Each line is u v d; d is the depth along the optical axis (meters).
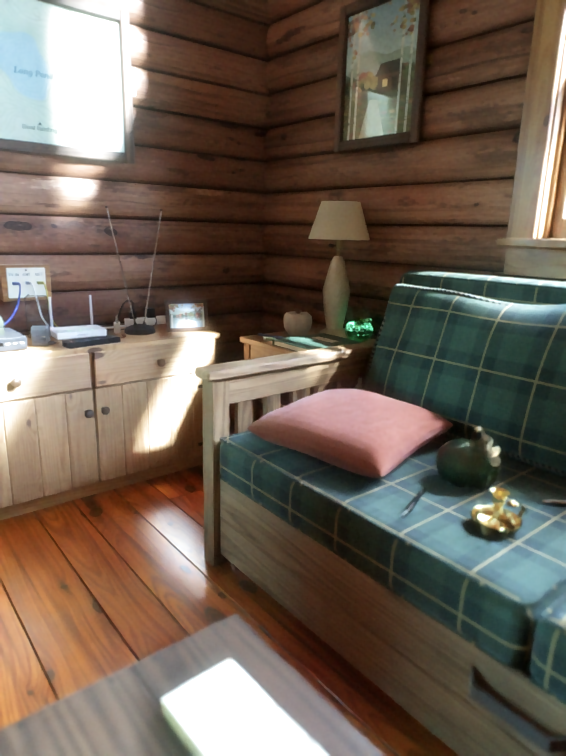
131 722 0.644
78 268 2.255
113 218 2.346
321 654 1.357
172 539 1.843
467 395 1.542
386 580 1.111
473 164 1.847
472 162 1.847
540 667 0.868
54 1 1.975
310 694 0.690
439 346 1.645
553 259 1.667
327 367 1.835
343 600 1.250
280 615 1.491
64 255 2.240
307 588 1.352
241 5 2.466
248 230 2.752
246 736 0.607
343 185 2.350
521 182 1.708
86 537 1.841
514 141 1.729
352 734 0.636
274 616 1.487
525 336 1.452
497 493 1.117
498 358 1.485
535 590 0.926
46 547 1.777
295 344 1.983
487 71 1.776
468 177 1.891
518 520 1.118
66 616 1.465
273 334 2.291
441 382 1.614
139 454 2.171
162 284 2.536
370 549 1.133
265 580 1.499
